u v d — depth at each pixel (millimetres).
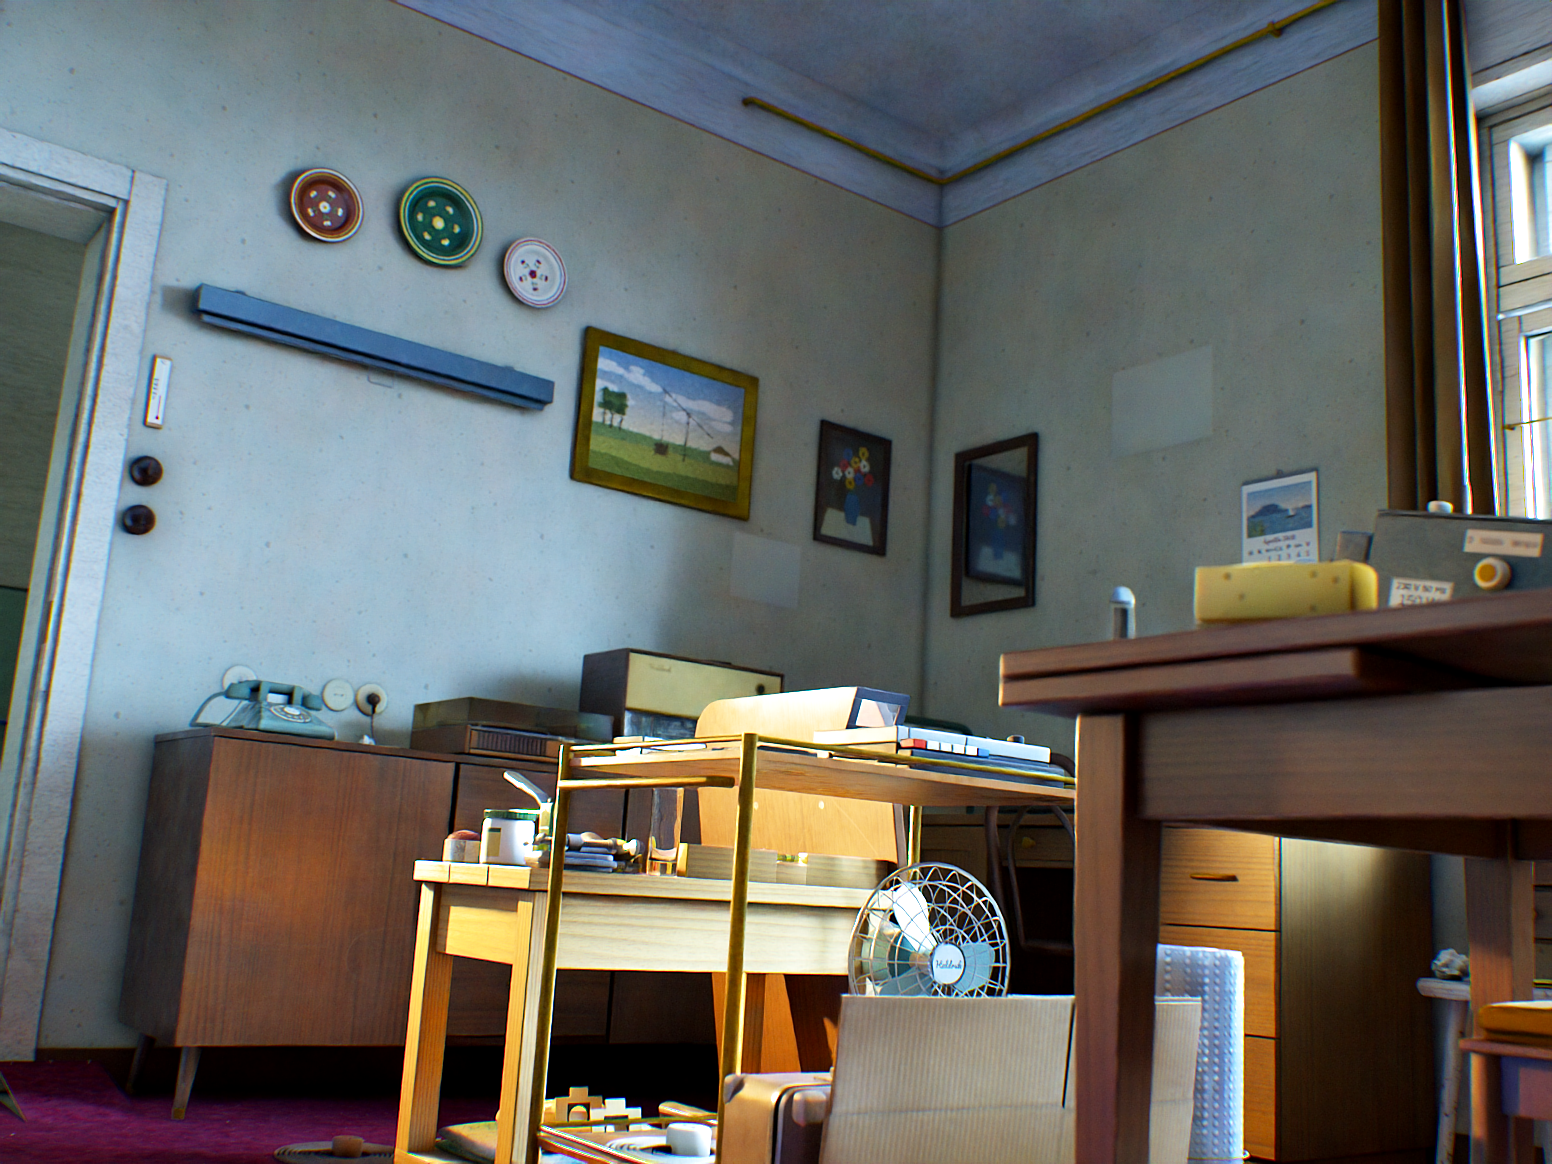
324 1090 3558
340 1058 3668
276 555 3740
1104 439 4551
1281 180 4185
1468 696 1042
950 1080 1531
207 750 3155
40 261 5473
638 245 4535
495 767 3566
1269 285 4158
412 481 3989
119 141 3629
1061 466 4675
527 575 4163
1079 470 4612
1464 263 3478
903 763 1953
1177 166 4503
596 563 4303
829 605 4811
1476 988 1631
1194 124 4477
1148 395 4442
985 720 4749
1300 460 3980
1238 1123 1833
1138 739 1267
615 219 4496
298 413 3821
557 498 4252
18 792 3354
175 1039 3005
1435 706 1060
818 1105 1486
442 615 3993
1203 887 3243
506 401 4145
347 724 3796
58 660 3389
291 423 3806
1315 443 3952
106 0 3651
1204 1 4394
